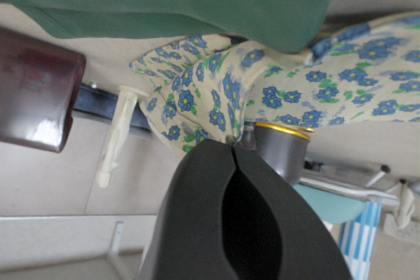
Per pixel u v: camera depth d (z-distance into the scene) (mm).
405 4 78
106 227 659
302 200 99
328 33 87
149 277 56
